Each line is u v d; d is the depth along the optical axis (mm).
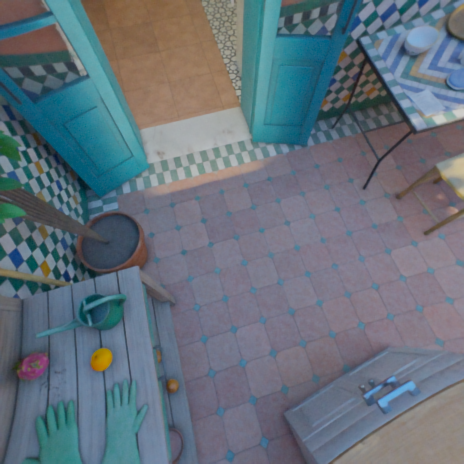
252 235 2170
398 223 2192
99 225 1863
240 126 2550
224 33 2978
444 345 1888
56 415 1031
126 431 996
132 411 1016
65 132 1705
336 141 2476
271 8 1517
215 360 1861
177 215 2239
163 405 1126
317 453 1134
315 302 1985
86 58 1473
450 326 1928
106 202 2287
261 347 1885
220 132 2529
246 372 1834
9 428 1029
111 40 2951
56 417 1029
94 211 2260
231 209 2253
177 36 2969
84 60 1474
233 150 2460
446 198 2263
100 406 1034
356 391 1465
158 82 2748
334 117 2570
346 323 1934
